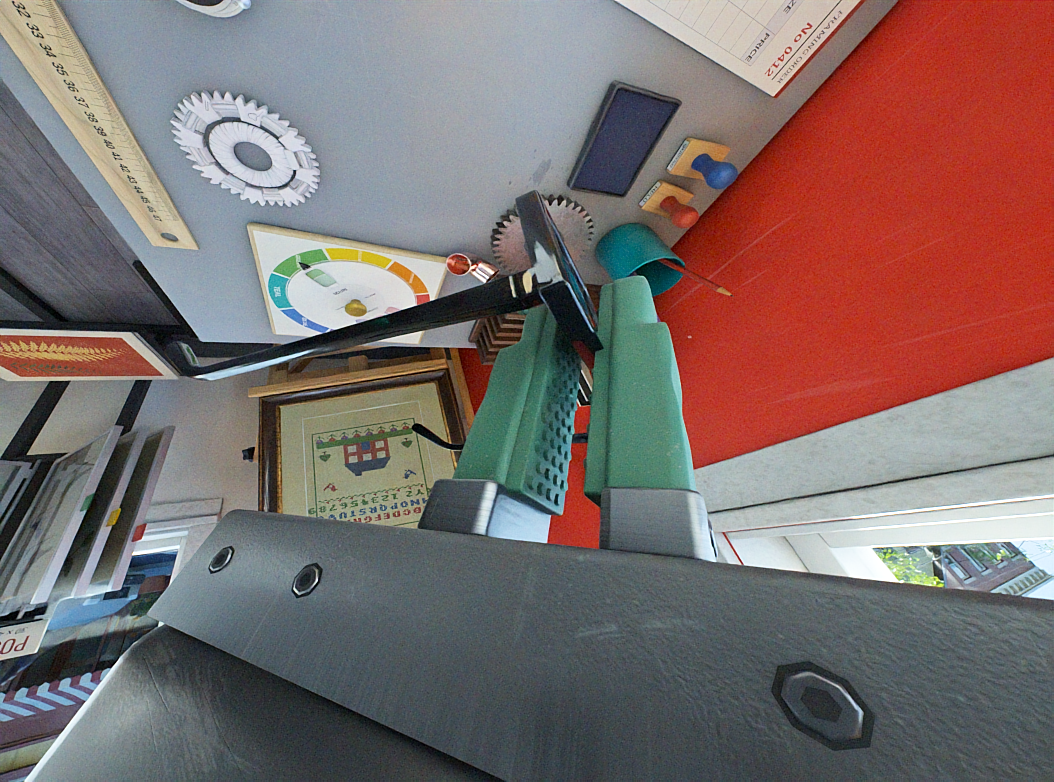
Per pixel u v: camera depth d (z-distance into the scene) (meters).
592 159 0.341
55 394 1.080
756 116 0.339
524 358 0.079
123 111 0.253
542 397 0.070
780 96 0.326
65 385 1.117
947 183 0.261
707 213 0.442
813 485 0.335
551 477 0.066
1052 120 0.220
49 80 0.230
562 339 0.085
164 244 0.347
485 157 0.329
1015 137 0.233
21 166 0.807
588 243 0.433
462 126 0.301
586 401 0.559
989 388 0.238
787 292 0.362
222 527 0.060
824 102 0.327
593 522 0.698
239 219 0.341
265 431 0.888
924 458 0.267
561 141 0.328
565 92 0.292
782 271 0.366
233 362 0.096
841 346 0.323
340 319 0.480
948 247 0.262
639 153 0.343
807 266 0.345
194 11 0.217
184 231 0.338
